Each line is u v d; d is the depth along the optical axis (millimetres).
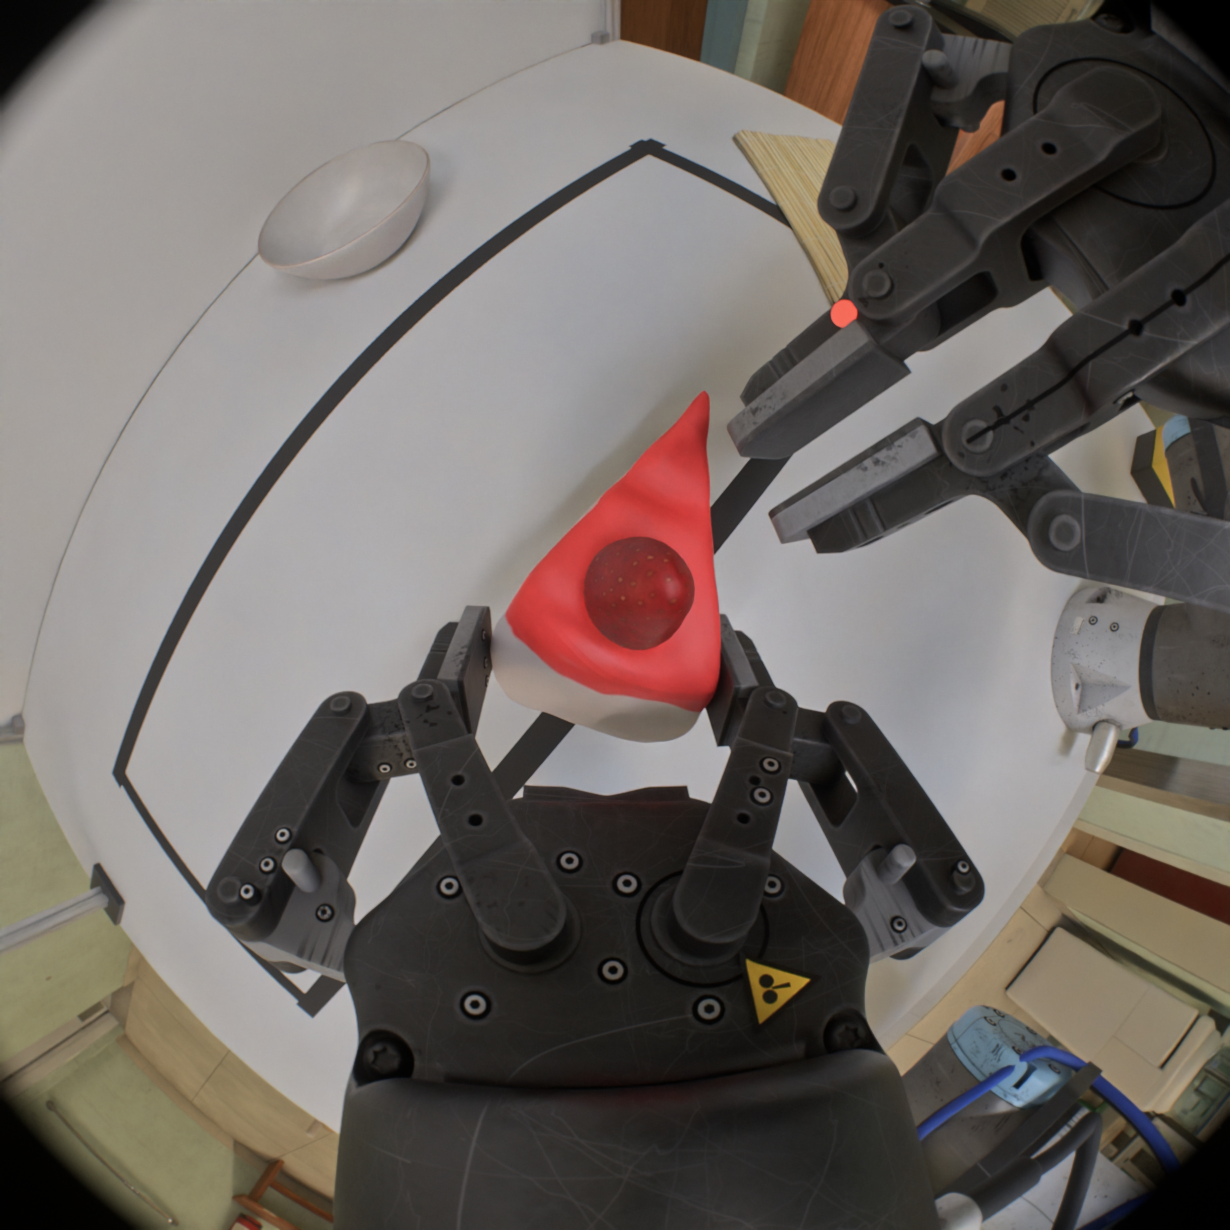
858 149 51
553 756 274
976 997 982
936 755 275
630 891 64
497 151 313
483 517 285
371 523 284
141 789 265
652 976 52
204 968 251
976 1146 69
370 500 285
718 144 315
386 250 276
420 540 283
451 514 285
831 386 75
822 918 60
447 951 52
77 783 262
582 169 310
